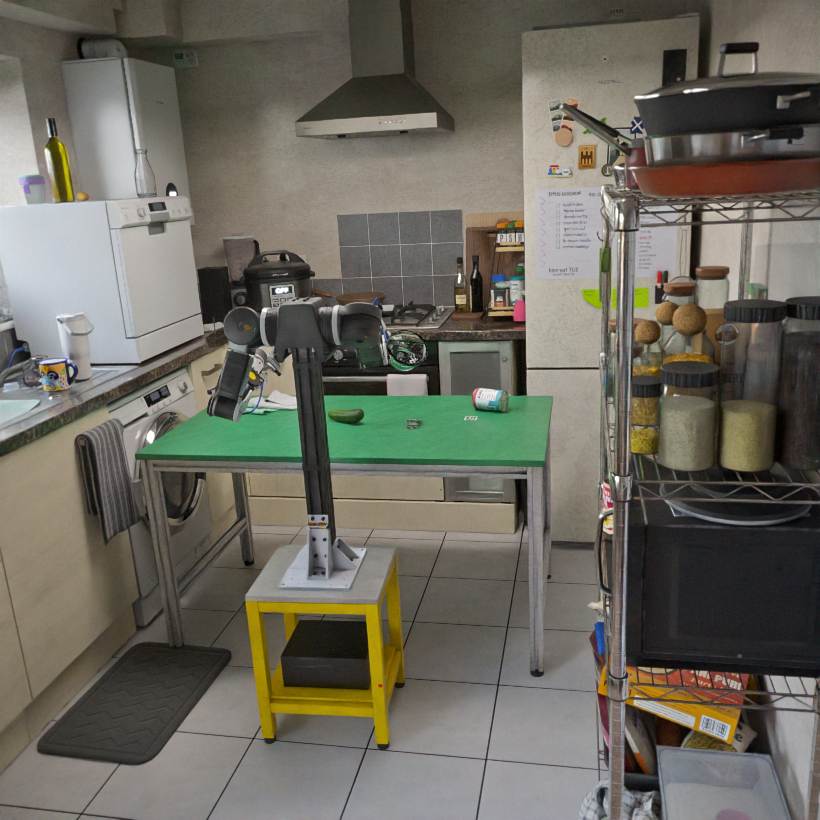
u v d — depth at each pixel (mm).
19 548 2273
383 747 2261
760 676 1971
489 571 3242
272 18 3592
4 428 2291
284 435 2697
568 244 3022
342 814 2046
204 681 2607
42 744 2350
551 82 2876
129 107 3395
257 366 2303
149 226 3125
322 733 2347
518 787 2101
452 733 2317
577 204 2976
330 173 3877
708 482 1208
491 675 2573
